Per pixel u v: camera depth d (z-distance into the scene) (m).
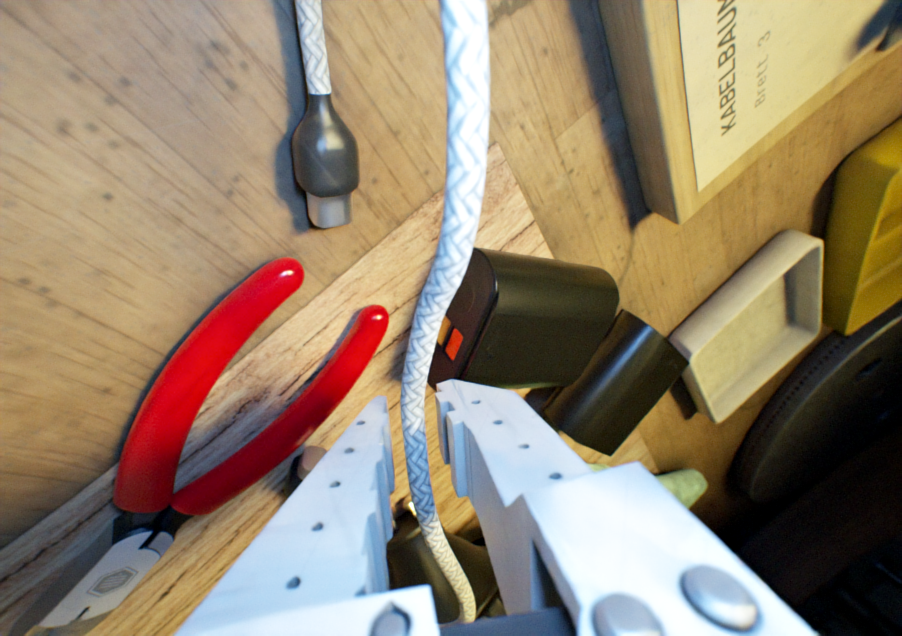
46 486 0.142
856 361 0.402
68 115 0.101
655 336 0.206
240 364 0.149
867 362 0.416
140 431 0.136
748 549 0.615
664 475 0.371
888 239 0.316
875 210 0.261
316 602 0.064
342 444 0.098
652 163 0.176
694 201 0.188
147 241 0.119
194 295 0.132
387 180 0.141
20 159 0.102
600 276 0.172
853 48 0.182
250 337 0.146
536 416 0.101
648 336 0.207
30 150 0.102
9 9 0.094
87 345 0.126
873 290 0.360
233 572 0.070
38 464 0.137
